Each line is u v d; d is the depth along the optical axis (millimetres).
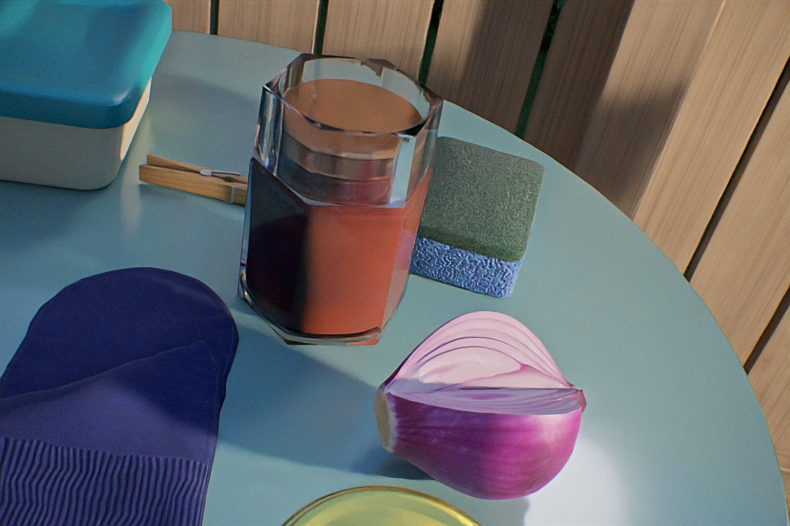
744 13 753
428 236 433
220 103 553
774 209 857
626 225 525
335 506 228
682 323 459
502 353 340
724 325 948
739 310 933
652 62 723
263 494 329
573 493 357
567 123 845
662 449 385
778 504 372
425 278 449
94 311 385
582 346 430
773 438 1028
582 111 835
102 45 461
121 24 484
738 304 929
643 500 360
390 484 344
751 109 801
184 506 312
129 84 428
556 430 308
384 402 321
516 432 302
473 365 336
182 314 393
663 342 444
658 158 773
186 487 316
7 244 413
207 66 589
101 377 334
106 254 420
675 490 368
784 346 949
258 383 372
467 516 235
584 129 780
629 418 396
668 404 408
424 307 431
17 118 413
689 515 359
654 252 508
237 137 525
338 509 228
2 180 451
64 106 409
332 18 827
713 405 413
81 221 436
